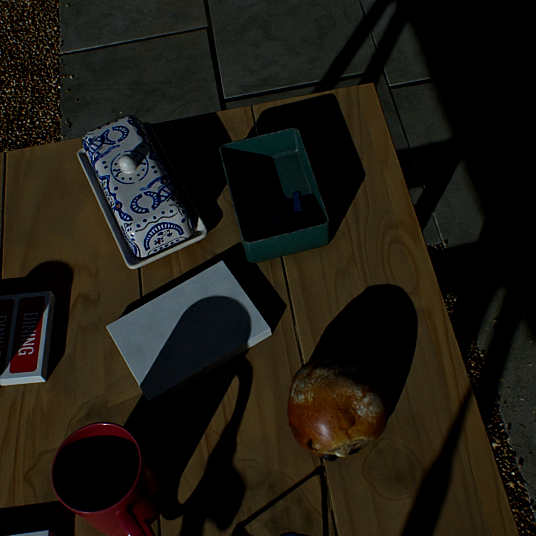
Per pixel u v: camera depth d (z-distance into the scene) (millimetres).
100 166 877
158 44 2177
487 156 1855
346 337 797
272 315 819
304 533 697
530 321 1615
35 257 889
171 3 2265
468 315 1637
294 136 909
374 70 2045
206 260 864
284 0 2226
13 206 933
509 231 1737
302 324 810
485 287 1668
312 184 881
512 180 1810
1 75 2182
